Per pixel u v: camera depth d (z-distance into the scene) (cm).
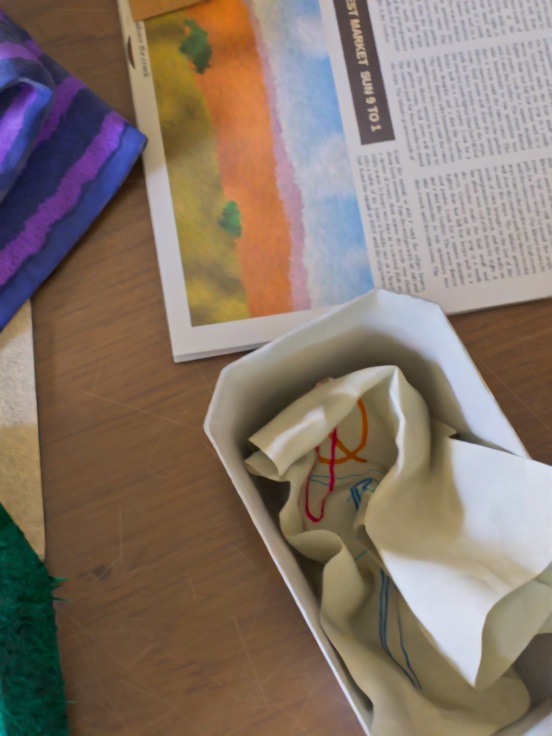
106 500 66.4
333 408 61.8
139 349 68.3
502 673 59.2
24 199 69.4
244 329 67.9
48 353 68.3
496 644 59.2
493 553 59.8
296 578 60.1
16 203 69.3
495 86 71.3
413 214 69.5
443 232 69.3
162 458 66.9
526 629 58.8
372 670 59.2
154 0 72.5
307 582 61.5
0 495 66.2
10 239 68.8
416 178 70.0
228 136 70.7
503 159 70.2
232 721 63.7
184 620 64.9
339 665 58.5
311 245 69.2
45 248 68.9
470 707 62.6
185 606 65.1
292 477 61.3
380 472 65.2
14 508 66.1
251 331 67.9
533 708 62.1
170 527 66.1
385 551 60.5
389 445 66.1
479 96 71.1
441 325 61.9
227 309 68.2
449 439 62.9
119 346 68.4
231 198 69.8
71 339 68.5
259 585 65.3
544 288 68.5
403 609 63.3
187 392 67.7
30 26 72.9
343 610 62.0
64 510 66.3
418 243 69.1
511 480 60.5
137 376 68.0
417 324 62.8
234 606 65.1
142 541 65.9
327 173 70.2
